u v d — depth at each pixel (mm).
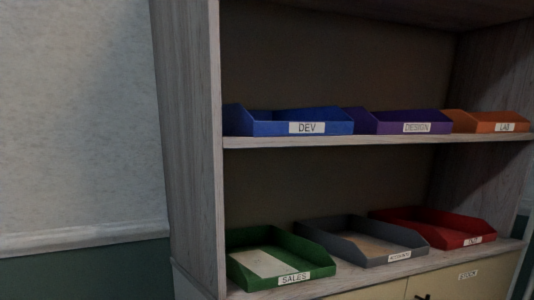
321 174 1229
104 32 830
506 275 1260
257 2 943
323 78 1104
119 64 866
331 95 1138
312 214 1273
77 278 1002
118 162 942
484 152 1274
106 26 828
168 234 1066
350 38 1097
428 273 1053
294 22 1005
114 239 999
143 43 872
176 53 756
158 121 950
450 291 1139
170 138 894
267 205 1178
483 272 1186
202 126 711
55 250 945
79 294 1020
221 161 704
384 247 1163
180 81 766
